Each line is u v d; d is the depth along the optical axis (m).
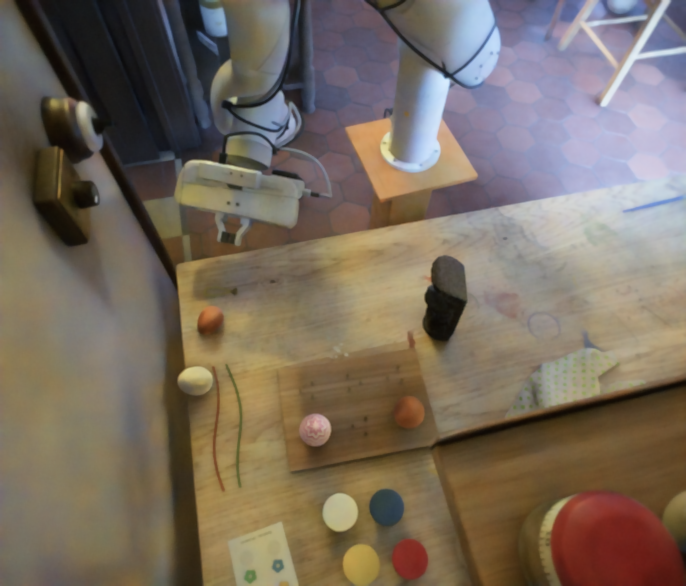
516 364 0.786
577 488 0.298
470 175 1.006
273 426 0.727
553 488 0.298
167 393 0.774
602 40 2.485
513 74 2.329
